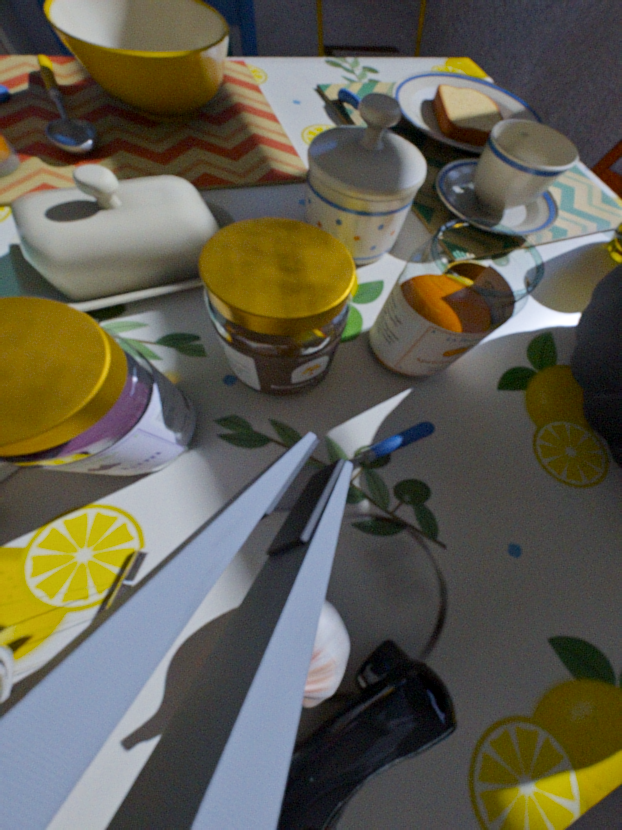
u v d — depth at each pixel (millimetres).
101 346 103
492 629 178
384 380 233
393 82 403
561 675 174
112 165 279
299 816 112
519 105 386
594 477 224
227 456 197
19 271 211
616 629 187
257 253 126
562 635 182
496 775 154
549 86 942
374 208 218
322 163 206
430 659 169
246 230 130
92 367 100
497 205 291
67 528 171
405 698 130
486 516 203
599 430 202
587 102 959
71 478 181
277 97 363
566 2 766
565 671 175
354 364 235
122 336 220
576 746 162
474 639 175
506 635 178
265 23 1056
